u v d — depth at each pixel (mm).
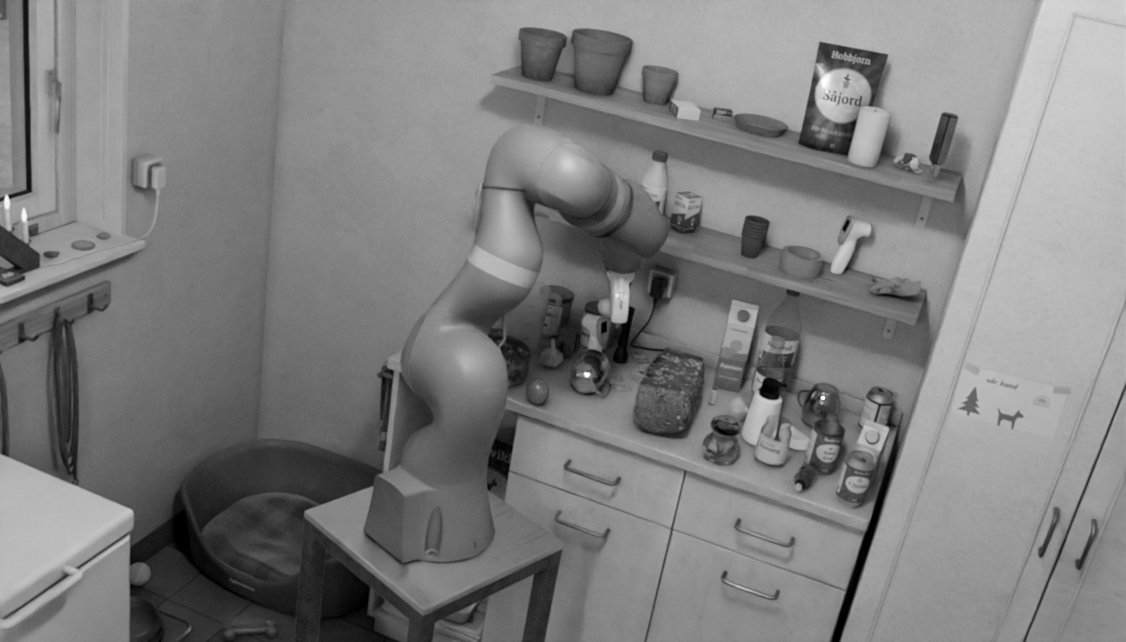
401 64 3191
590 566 2861
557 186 2092
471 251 2170
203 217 3197
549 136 2123
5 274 2531
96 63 2738
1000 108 2667
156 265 3064
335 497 3698
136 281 3006
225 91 3125
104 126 2789
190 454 3473
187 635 3144
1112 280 2132
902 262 2862
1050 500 2305
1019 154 2122
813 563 2634
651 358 3117
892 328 2918
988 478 2338
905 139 2767
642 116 2761
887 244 2862
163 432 3311
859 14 2715
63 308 2754
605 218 2307
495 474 3289
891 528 2449
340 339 3564
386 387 3063
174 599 3267
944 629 2479
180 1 2851
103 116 2780
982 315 2239
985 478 2340
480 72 3113
